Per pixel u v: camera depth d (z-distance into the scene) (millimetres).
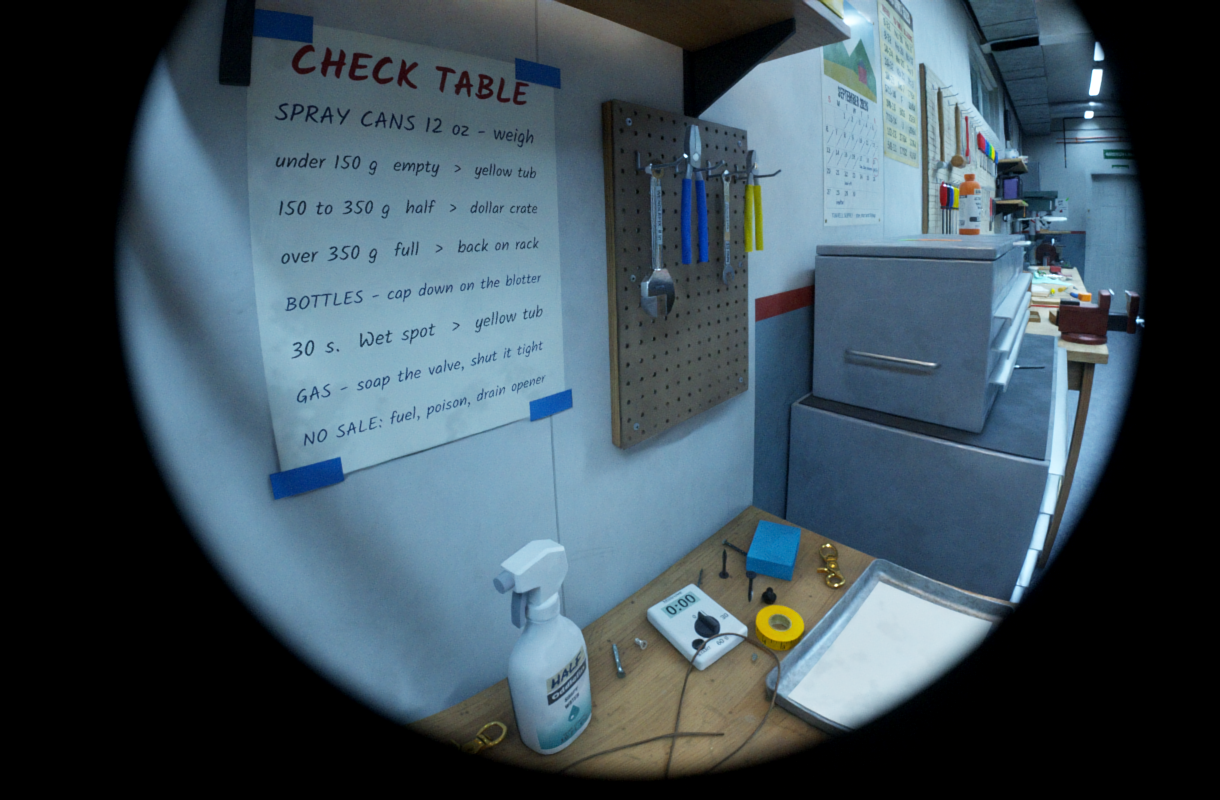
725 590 619
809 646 497
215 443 311
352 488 387
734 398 811
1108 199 5420
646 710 433
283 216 344
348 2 367
